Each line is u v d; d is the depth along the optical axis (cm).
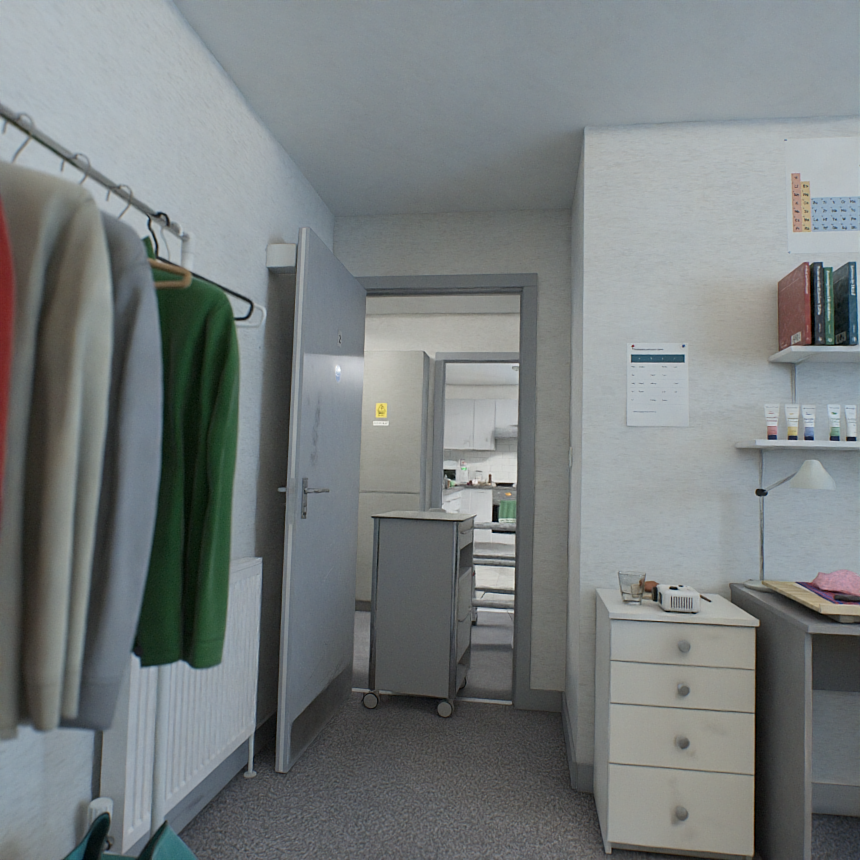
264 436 238.4
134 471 77.8
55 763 132.9
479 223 305.7
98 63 142.3
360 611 472.6
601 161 226.7
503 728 262.2
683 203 221.1
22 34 120.4
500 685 315.8
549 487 291.2
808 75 194.2
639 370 219.0
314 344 237.3
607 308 222.4
